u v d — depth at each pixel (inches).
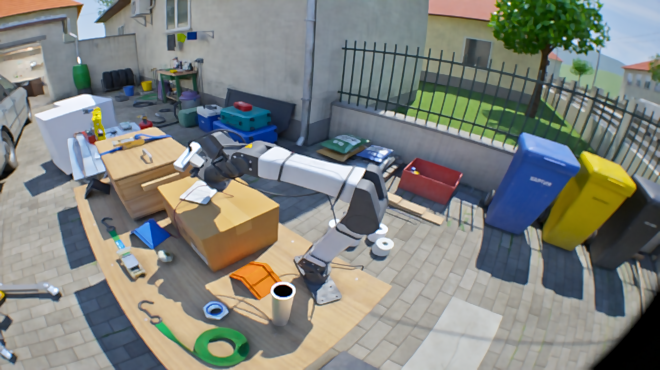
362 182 15.10
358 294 21.66
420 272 49.13
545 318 23.40
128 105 191.11
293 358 14.39
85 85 224.55
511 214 54.47
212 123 129.29
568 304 23.28
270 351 15.19
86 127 85.64
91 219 30.74
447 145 86.93
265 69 121.99
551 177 43.10
